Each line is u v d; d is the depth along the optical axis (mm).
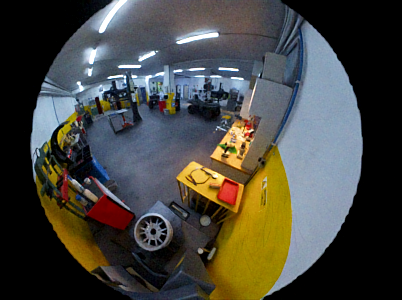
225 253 494
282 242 160
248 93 2595
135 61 2774
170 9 479
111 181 1568
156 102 7090
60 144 912
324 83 127
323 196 106
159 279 420
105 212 632
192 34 1333
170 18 715
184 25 975
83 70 1335
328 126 145
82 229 455
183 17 724
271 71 518
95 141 2878
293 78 449
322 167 154
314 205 128
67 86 1451
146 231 568
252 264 189
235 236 576
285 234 177
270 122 715
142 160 2320
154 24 807
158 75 7493
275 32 579
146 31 976
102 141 2918
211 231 1132
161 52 2343
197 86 10237
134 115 4462
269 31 636
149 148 2780
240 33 1038
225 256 454
